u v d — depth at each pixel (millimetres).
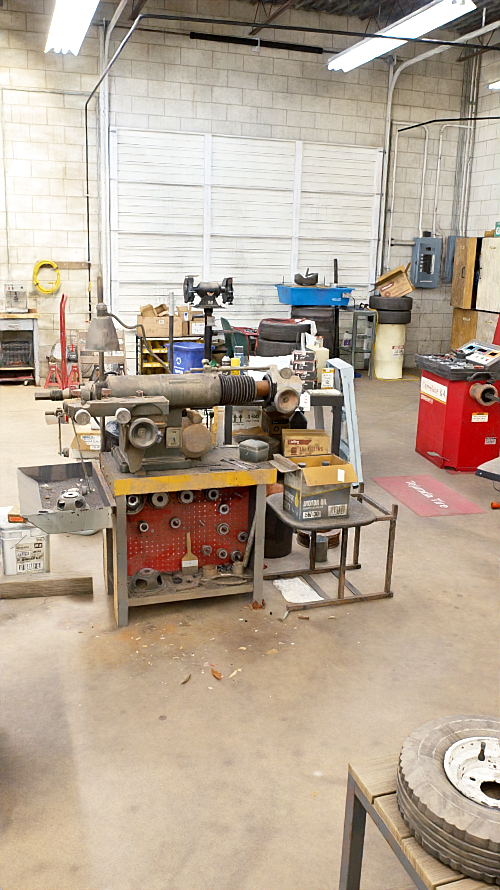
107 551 3446
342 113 9653
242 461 3343
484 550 4152
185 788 2243
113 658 2955
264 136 9409
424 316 10783
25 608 3344
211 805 2175
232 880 1910
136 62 8713
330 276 10151
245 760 2377
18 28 8233
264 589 3604
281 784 2271
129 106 8812
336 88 9547
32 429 6642
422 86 9907
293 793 2233
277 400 3202
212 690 2757
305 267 9985
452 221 10526
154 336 8779
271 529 3923
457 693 2773
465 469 5668
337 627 3252
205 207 9334
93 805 2160
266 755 2403
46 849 1991
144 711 2618
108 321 3031
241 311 9855
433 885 1366
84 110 8666
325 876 1929
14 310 8476
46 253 8929
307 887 1893
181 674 2857
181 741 2462
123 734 2489
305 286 9375
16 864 1937
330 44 9380
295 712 2636
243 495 3493
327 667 2932
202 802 2186
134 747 2424
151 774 2299
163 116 8963
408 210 10289
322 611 3395
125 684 2779
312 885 1900
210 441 3292
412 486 5265
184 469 3197
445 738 1616
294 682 2823
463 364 5582
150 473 3127
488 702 2719
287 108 9412
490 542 4272
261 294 9903
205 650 3036
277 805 2182
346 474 3241
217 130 9206
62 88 8532
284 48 9115
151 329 8745
